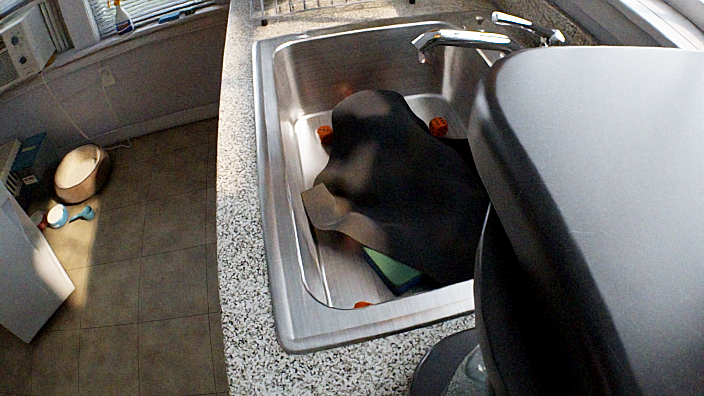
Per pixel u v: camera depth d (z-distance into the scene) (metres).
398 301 0.429
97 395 1.104
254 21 0.864
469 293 0.432
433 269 0.628
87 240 1.563
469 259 0.662
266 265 0.462
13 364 1.108
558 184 0.097
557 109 0.116
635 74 0.131
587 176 0.098
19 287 1.081
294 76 0.835
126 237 1.579
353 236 0.653
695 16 0.447
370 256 0.640
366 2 0.857
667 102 0.121
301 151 0.839
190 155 1.896
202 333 1.312
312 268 0.563
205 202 1.702
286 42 0.783
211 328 1.327
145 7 1.556
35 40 1.339
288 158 0.623
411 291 0.634
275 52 0.764
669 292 0.075
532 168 0.101
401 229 0.674
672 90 0.126
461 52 0.822
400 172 0.757
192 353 1.259
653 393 0.061
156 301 1.386
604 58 0.137
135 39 1.614
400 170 0.757
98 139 1.932
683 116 0.116
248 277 0.451
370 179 0.735
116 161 1.894
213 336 1.307
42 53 1.414
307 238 0.606
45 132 1.686
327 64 0.839
